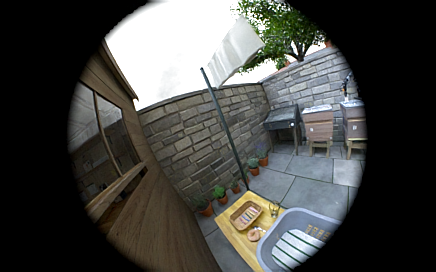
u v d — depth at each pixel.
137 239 0.144
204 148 1.347
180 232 0.447
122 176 0.295
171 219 0.483
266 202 0.562
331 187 0.529
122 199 0.575
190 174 1.228
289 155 1.572
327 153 0.876
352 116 0.409
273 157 1.802
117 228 0.110
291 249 0.178
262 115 2.047
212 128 1.396
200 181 1.305
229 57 0.491
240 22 0.293
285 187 1.000
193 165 1.249
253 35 0.300
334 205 0.356
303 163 1.171
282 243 0.230
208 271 0.247
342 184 0.431
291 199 0.788
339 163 0.651
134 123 0.707
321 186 0.645
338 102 0.760
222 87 1.486
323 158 0.952
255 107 1.926
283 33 0.916
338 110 0.813
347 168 0.493
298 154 1.437
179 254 0.246
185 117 1.205
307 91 1.231
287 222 0.281
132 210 0.228
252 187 1.321
